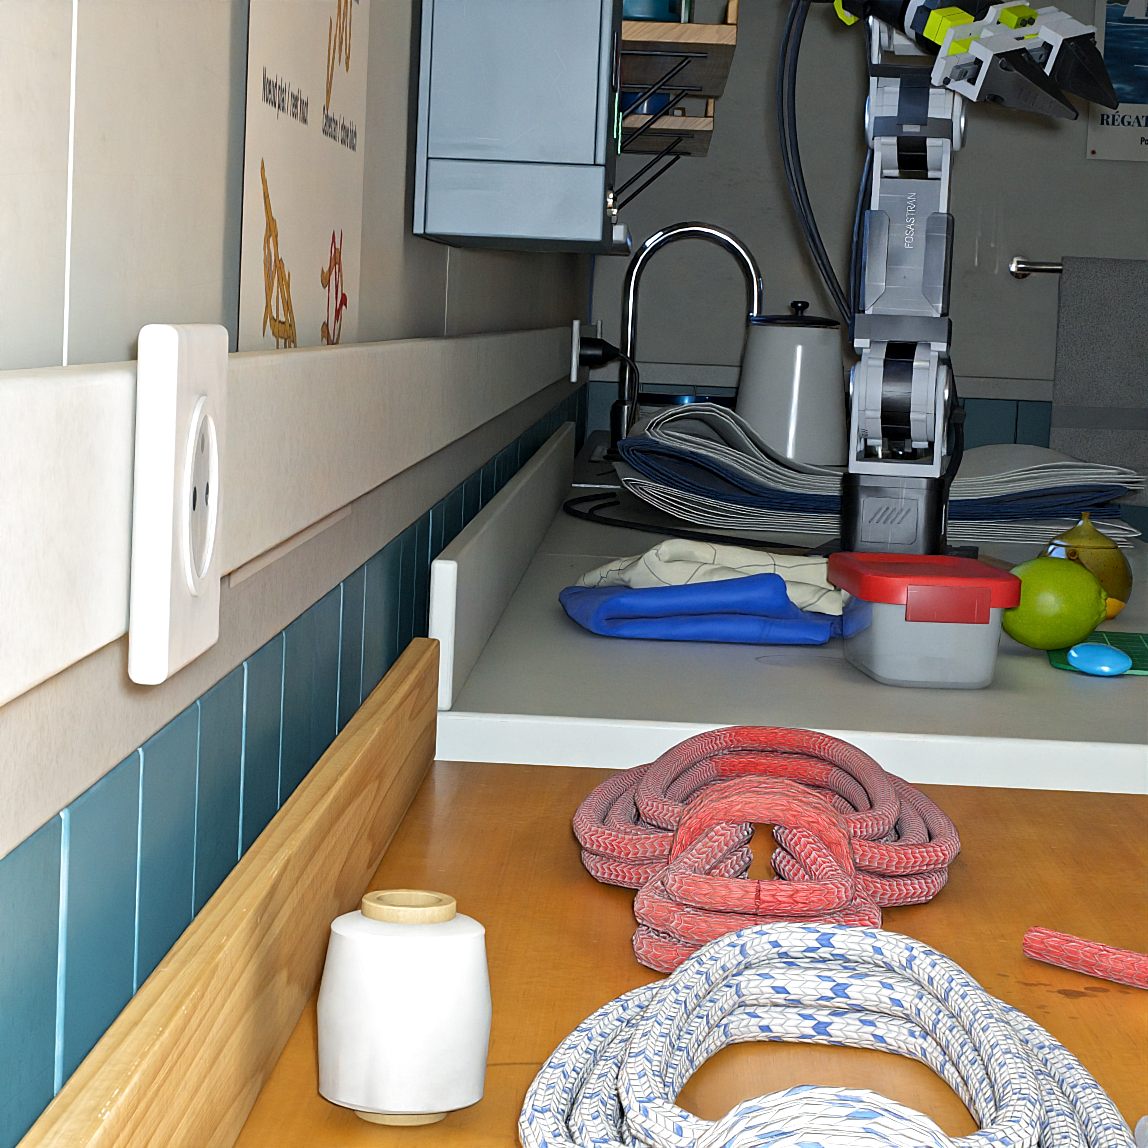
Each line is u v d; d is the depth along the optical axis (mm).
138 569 648
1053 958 1028
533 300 3131
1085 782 1540
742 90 5423
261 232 963
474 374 1831
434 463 1773
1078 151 5414
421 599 1749
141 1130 618
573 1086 763
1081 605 1919
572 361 3754
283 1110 806
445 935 786
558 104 1537
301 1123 794
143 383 644
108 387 617
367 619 1409
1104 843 1291
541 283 3315
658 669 1774
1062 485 2997
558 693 1641
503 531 2001
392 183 1473
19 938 649
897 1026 894
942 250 2443
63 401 571
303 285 1082
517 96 1538
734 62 5419
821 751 1329
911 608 1718
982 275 5439
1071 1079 788
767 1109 638
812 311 5454
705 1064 876
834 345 3789
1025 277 5426
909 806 1215
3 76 608
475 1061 793
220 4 892
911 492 2459
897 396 2442
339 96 1170
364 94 1264
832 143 5426
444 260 1844
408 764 1280
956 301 5445
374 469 1208
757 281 4461
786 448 3762
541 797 1347
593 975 988
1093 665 1834
